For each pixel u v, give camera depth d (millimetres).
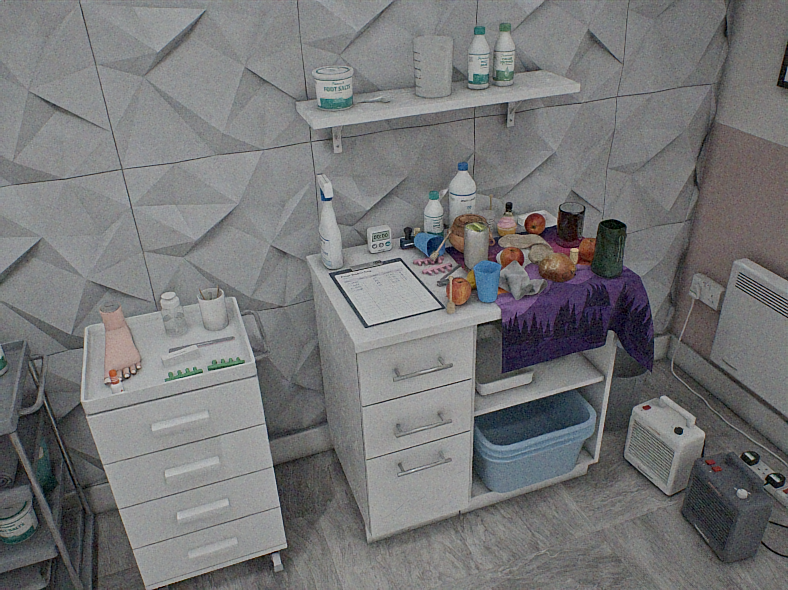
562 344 1922
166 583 1971
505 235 2144
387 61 1951
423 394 1867
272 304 2196
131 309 2048
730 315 2472
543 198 2366
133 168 1861
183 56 1771
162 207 1938
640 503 2283
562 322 1879
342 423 2156
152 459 1747
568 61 2130
